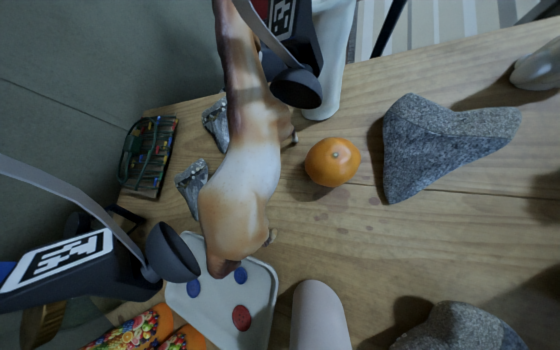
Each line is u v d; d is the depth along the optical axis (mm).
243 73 72
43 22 248
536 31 125
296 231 174
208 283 205
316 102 93
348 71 186
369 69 176
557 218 104
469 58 140
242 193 73
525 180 113
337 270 150
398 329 125
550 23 123
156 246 57
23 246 251
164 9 428
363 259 143
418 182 127
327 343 86
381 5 929
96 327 276
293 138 183
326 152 128
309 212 172
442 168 119
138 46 377
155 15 407
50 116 263
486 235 115
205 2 565
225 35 65
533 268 104
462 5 756
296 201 181
